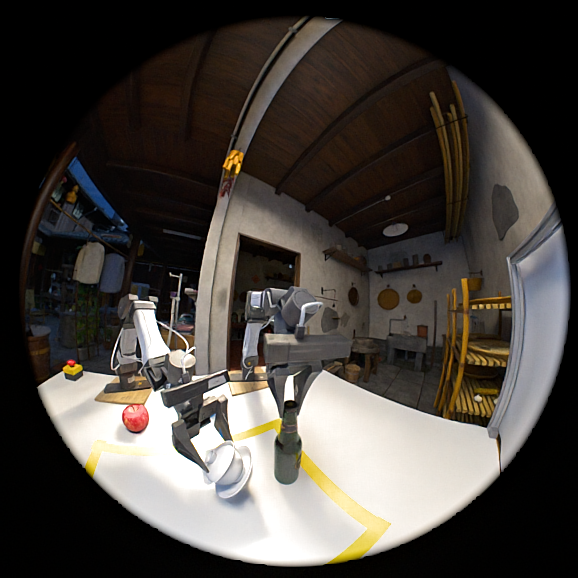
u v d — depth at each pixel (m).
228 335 1.239
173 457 0.142
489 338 0.557
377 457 0.192
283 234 1.725
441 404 0.650
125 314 0.245
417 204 1.525
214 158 1.125
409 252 2.546
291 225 1.819
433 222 1.715
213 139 0.891
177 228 2.510
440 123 0.318
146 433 0.165
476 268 1.212
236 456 0.146
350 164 1.207
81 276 0.715
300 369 0.211
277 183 1.594
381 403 0.413
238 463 0.137
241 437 0.268
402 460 0.160
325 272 2.216
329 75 0.355
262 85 0.353
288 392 0.522
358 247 3.113
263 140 0.985
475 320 1.250
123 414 0.147
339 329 2.387
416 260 2.277
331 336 0.183
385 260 3.030
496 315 0.688
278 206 1.696
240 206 1.368
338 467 0.186
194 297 1.499
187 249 3.590
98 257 0.914
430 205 1.366
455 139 0.354
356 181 1.437
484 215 0.684
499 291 0.587
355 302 2.771
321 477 0.163
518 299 0.120
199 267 5.721
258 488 0.131
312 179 1.501
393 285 2.829
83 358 0.700
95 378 0.213
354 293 2.773
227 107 0.596
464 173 0.565
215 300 1.189
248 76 0.357
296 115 0.732
